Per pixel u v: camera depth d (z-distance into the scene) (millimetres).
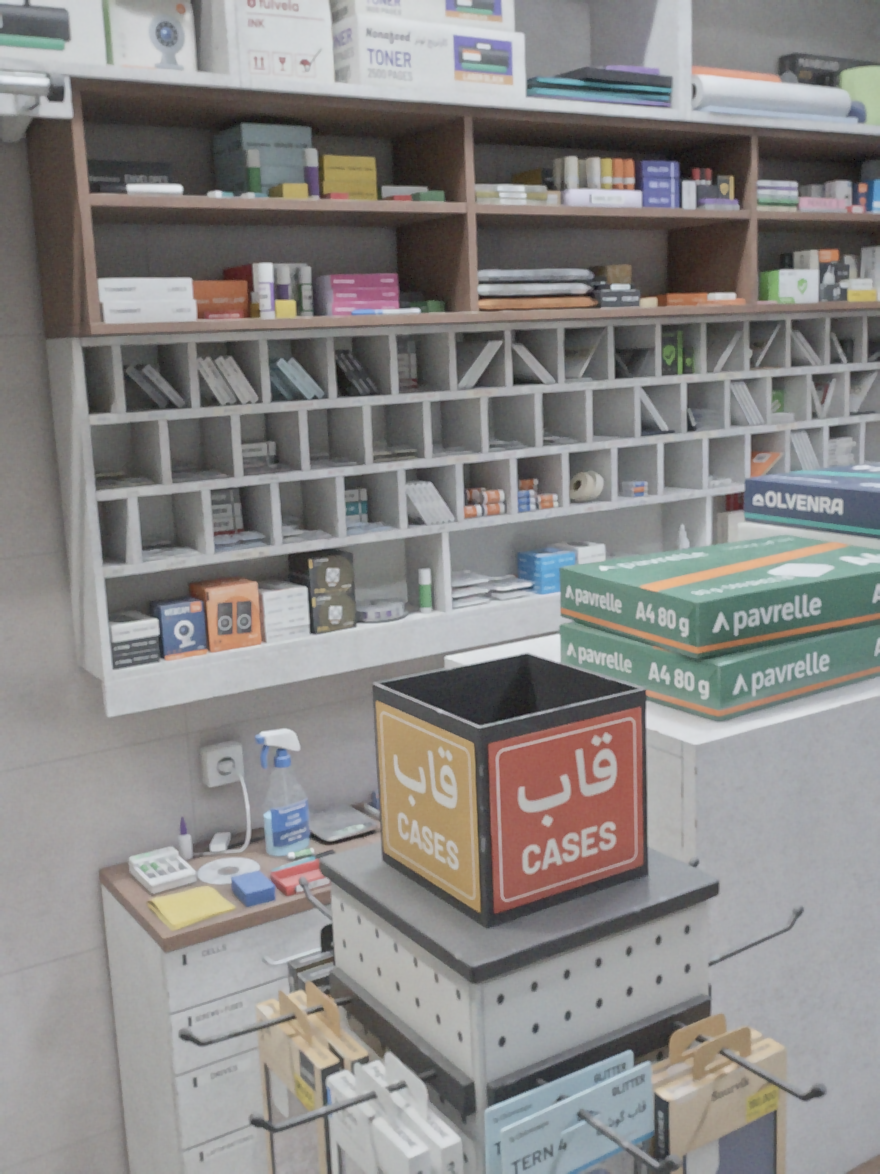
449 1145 667
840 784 1121
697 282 2900
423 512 2530
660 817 1067
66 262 2072
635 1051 739
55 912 2393
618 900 738
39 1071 2419
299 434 2356
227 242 2393
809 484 1393
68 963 2421
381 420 2617
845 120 2821
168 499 2395
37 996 2397
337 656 2459
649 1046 745
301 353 2450
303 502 2541
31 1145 2431
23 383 2228
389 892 762
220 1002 2207
